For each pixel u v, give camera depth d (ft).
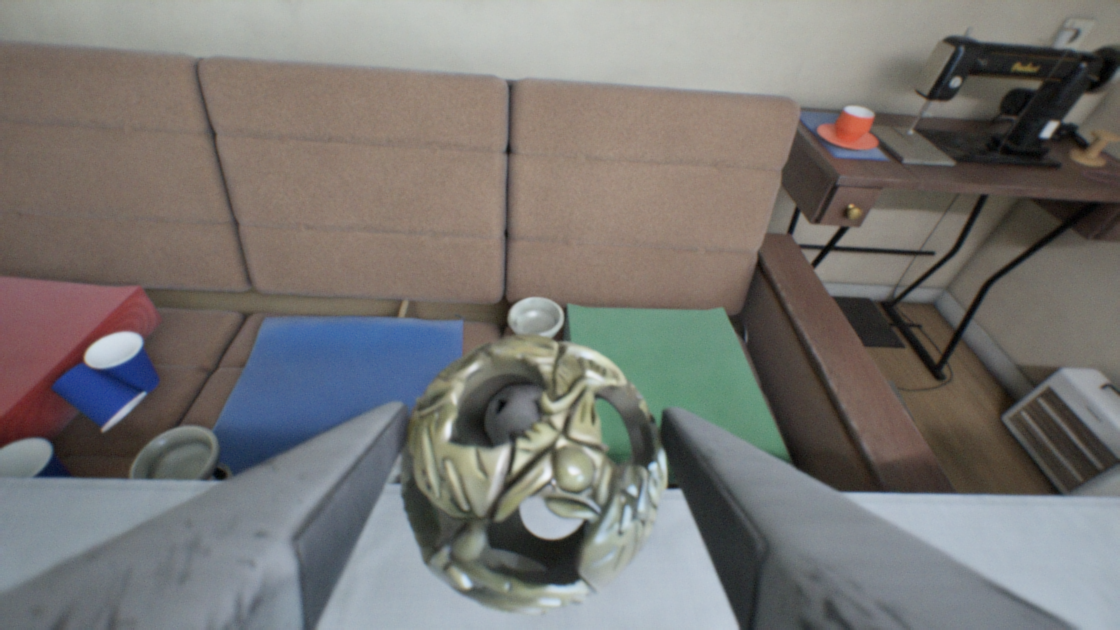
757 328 3.971
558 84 3.274
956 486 4.661
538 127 3.359
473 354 0.460
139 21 4.314
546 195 3.592
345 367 3.542
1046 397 4.795
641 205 3.647
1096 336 4.792
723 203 3.655
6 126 3.285
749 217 3.713
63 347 3.060
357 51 4.494
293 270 3.836
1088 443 4.425
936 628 0.193
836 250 5.742
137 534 0.240
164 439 2.626
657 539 1.561
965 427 5.182
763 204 3.666
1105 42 4.487
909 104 4.862
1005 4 4.272
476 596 0.401
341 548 0.296
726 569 0.291
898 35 4.435
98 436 3.025
